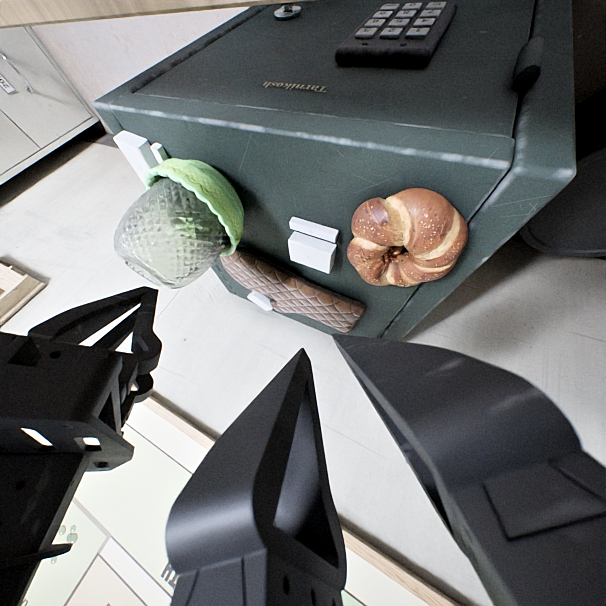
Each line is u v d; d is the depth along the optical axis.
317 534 0.061
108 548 0.405
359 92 0.202
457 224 0.162
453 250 0.172
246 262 0.365
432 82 0.196
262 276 0.378
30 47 0.899
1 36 0.836
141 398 0.157
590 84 0.428
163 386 0.547
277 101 0.211
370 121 0.175
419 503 0.400
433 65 0.211
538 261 0.596
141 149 0.260
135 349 0.127
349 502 0.411
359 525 0.395
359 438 0.455
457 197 0.163
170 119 0.222
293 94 0.214
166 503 0.427
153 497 0.433
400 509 0.399
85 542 0.412
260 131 0.190
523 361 0.489
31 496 0.086
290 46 0.276
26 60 0.902
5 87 0.881
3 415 0.057
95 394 0.070
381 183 0.180
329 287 0.358
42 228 0.893
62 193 0.996
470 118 0.165
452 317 0.551
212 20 0.608
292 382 0.076
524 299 0.553
